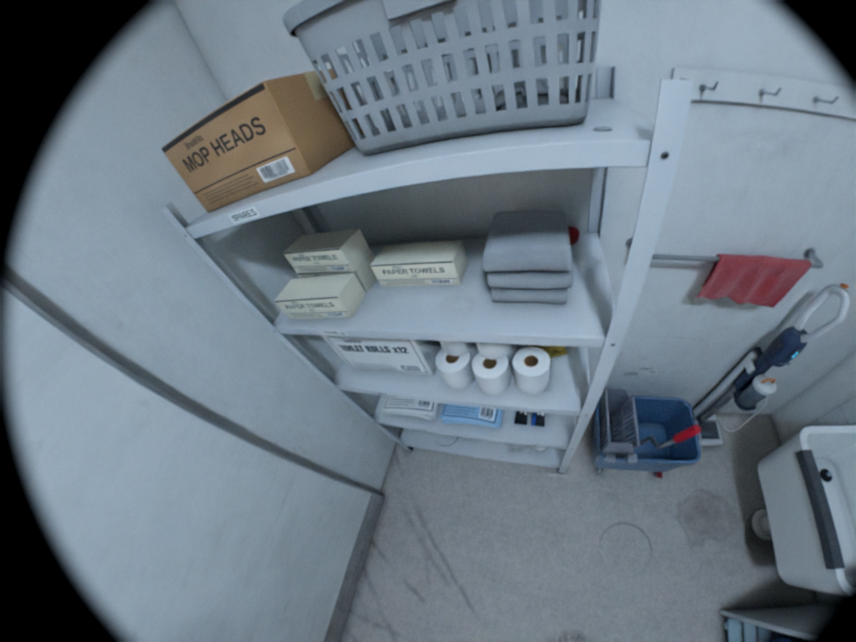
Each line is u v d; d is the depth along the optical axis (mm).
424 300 663
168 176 487
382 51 421
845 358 802
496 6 210
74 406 326
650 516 1124
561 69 252
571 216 711
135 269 453
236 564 613
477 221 787
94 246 370
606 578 1004
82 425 336
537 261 486
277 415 856
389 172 328
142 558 395
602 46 400
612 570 1019
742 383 935
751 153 459
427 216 804
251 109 328
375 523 1338
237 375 719
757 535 921
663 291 826
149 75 381
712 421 1301
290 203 389
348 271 680
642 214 300
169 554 452
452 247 655
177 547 474
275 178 423
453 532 1268
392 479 1503
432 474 1486
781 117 381
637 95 452
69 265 331
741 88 369
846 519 620
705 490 1124
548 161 283
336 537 1046
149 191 454
